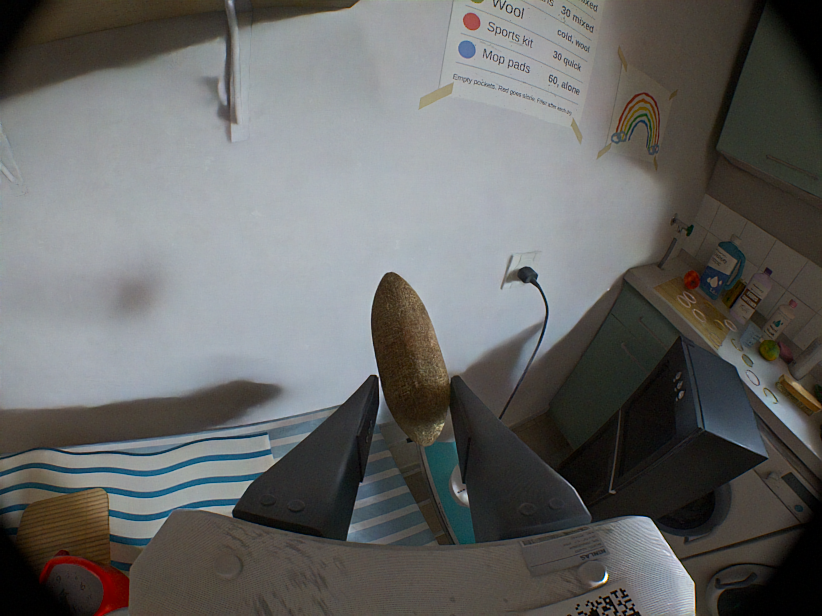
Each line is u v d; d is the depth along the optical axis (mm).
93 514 206
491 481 74
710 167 799
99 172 231
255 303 444
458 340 704
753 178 667
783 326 552
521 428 1376
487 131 415
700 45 412
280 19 230
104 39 152
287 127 316
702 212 932
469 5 279
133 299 344
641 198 683
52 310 274
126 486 257
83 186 227
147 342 393
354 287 501
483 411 120
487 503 69
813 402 359
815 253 489
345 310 522
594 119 465
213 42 215
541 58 356
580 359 1197
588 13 315
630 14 329
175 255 344
